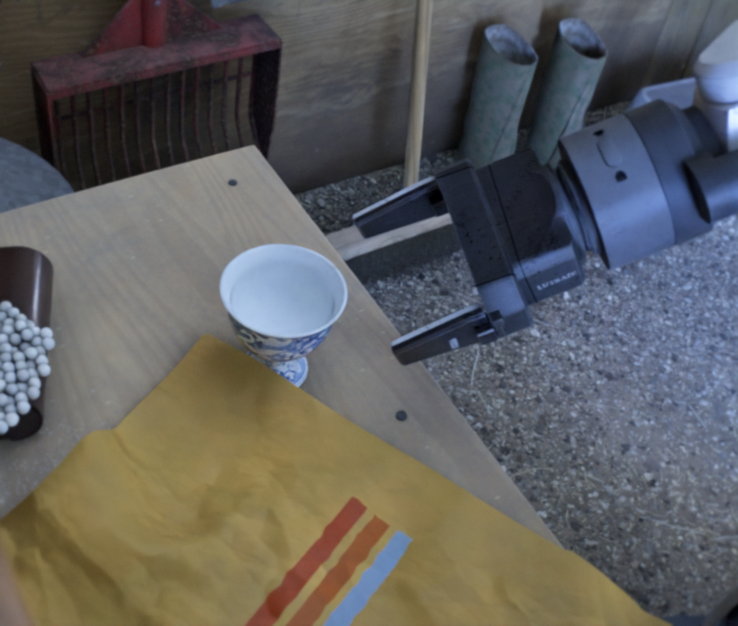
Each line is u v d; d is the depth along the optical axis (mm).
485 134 2043
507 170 607
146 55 1507
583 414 1791
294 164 2034
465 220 598
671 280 2063
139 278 723
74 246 738
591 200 562
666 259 2106
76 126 1587
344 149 2079
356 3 1810
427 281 1980
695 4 2346
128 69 1477
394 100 2050
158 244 749
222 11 1670
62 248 736
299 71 1859
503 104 1971
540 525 618
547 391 1819
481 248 585
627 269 2066
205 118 1823
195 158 1881
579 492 1675
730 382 1885
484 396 1796
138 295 712
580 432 1762
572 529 1623
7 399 521
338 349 698
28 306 634
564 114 2055
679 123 556
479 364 1846
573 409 1797
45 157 1567
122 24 1482
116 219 763
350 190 2139
